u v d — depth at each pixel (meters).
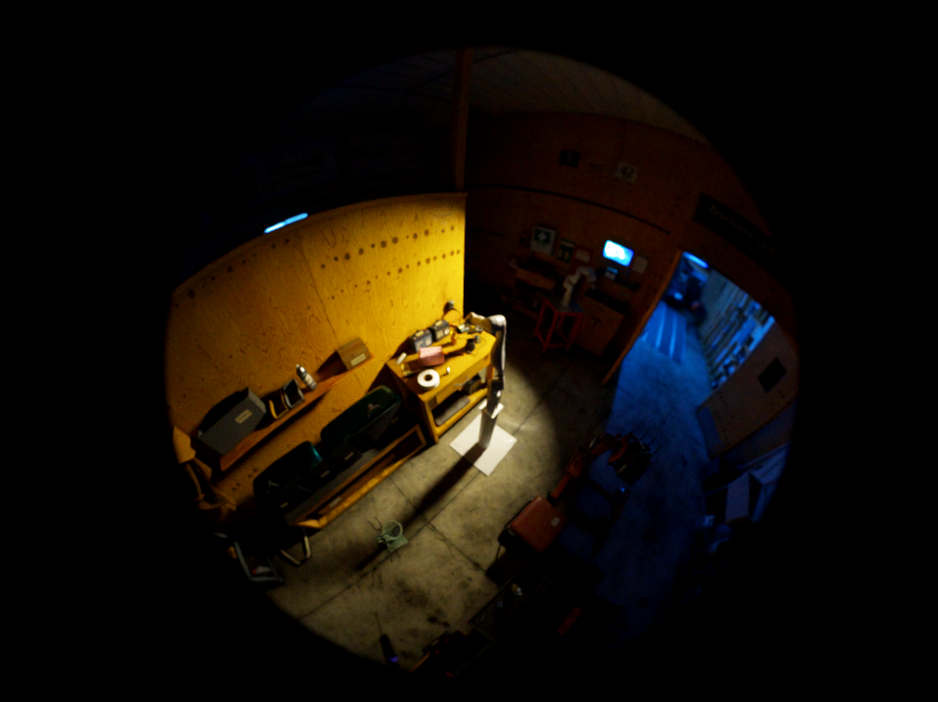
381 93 1.021
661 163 1.269
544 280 3.174
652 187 1.563
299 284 0.828
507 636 0.593
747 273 1.161
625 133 1.284
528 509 1.367
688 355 3.651
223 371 0.605
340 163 2.165
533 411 2.478
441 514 1.610
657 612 0.669
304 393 1.046
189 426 0.422
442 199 1.204
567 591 0.811
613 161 1.668
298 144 1.412
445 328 1.874
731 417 1.684
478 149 2.677
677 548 1.149
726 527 0.963
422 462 1.952
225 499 0.557
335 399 1.412
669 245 1.853
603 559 1.269
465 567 1.279
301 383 1.093
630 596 0.915
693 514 1.383
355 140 2.080
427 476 1.856
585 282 3.069
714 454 1.820
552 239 2.902
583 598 0.751
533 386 2.749
